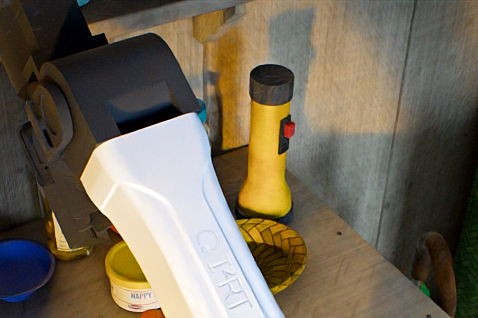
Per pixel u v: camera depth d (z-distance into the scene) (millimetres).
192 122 513
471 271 1728
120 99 501
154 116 519
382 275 1144
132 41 519
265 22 1207
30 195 1158
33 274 1084
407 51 1410
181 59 1165
